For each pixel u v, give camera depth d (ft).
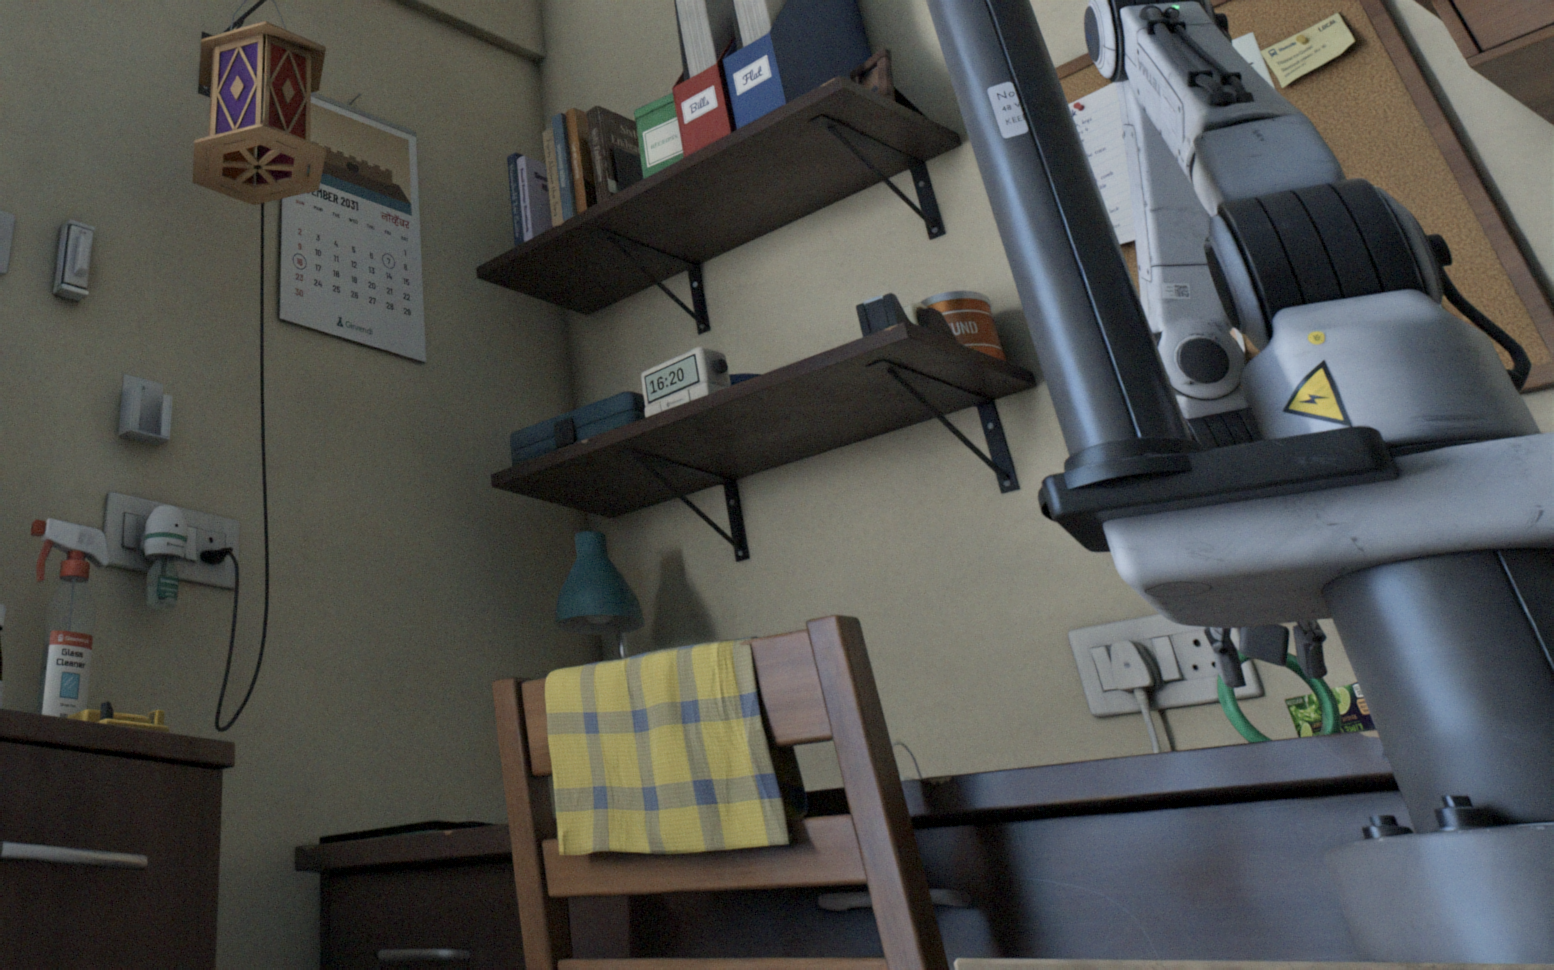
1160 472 2.045
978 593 5.525
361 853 5.145
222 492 6.229
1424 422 1.956
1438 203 4.661
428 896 4.928
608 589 6.334
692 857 3.767
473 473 7.085
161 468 6.119
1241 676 3.197
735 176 6.562
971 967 1.621
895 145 6.287
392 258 7.471
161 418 6.132
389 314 7.265
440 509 6.857
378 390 7.006
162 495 6.058
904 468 5.969
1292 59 5.193
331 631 6.192
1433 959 1.676
